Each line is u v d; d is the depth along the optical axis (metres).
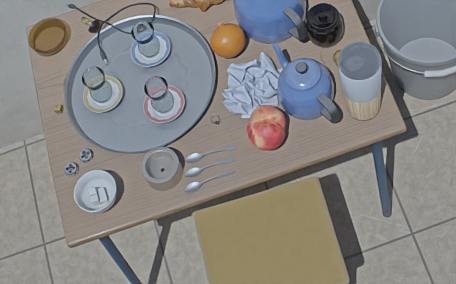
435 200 2.486
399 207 2.479
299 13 2.052
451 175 2.520
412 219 2.461
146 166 1.905
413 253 2.414
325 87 1.929
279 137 1.900
